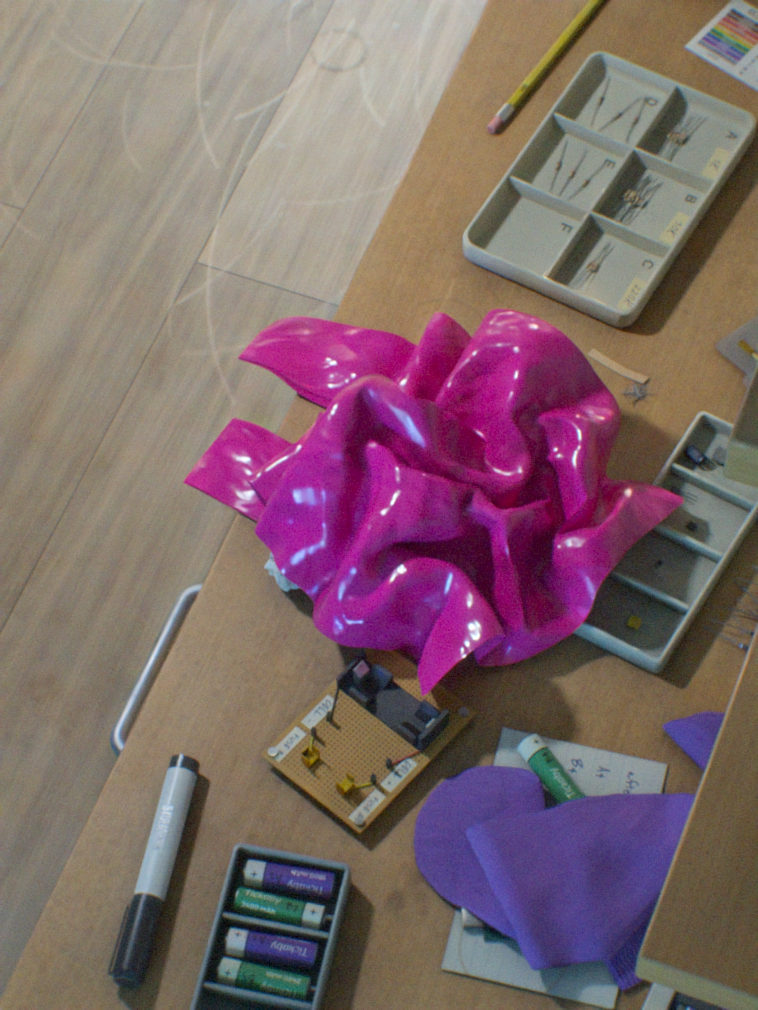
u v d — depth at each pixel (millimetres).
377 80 2755
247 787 1491
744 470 709
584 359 1558
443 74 2757
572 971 1427
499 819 1457
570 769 1491
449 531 1500
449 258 1683
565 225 1689
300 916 1430
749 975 1002
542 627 1515
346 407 1509
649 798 1470
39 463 2515
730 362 1636
